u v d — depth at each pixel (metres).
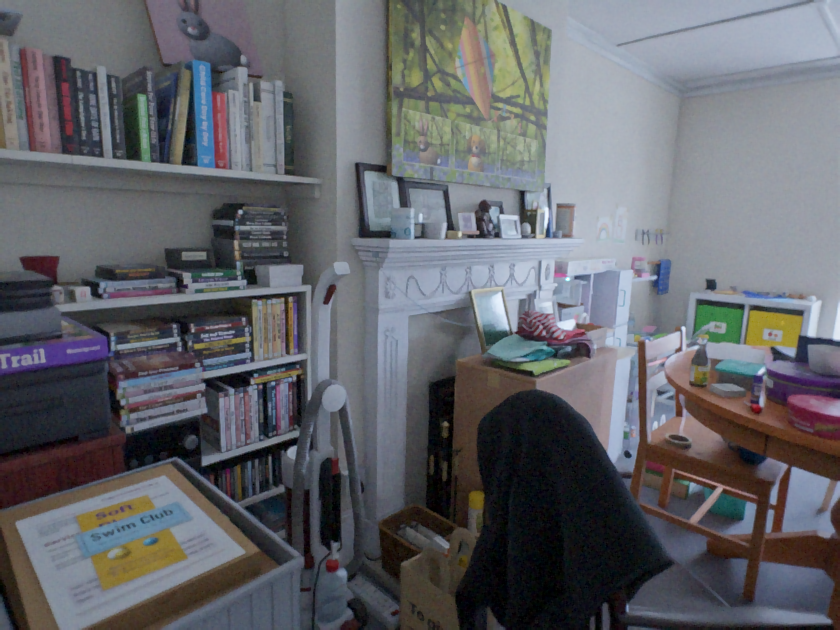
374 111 1.703
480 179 2.055
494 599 1.081
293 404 1.680
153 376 1.166
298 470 1.340
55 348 0.881
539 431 0.937
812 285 3.812
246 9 1.654
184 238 1.618
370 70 1.668
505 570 1.050
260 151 1.531
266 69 1.729
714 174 4.184
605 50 3.275
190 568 0.668
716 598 1.141
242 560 0.692
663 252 4.514
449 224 1.972
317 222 1.735
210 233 1.674
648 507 1.996
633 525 0.754
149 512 0.789
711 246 4.257
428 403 2.078
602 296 3.295
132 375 1.141
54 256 1.288
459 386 1.978
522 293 2.382
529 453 0.955
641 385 1.953
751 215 4.035
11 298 0.855
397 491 1.938
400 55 1.686
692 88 4.163
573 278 3.125
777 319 3.671
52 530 0.741
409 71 1.722
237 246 1.555
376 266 1.703
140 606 0.608
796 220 3.837
